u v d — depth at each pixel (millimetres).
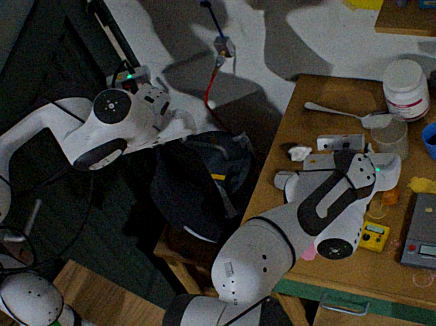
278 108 2724
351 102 2408
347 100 2416
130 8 2556
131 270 2955
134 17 2588
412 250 2093
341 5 2219
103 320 2316
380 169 1820
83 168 1720
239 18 2413
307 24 2330
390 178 1825
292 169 2346
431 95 2342
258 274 1420
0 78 2249
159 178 2011
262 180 2356
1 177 1673
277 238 1482
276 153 2390
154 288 3081
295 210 1524
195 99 2855
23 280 1977
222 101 2806
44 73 2434
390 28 1929
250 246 1443
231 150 2600
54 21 2436
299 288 2251
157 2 2485
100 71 2682
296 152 2339
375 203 2214
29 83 2345
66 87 1728
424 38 2212
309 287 2222
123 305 2323
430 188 2190
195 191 2018
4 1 2258
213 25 2482
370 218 2195
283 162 2367
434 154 2204
